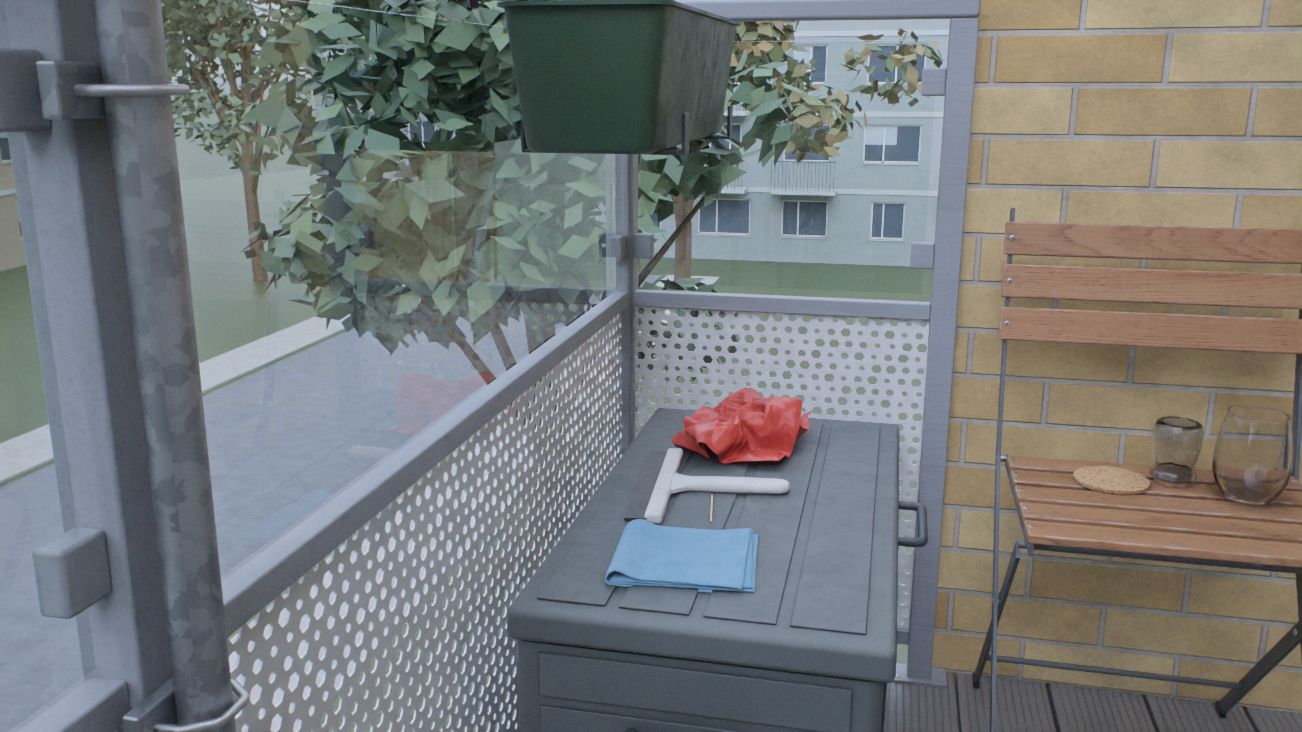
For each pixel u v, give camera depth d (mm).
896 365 1754
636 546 1247
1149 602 1782
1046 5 1604
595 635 1113
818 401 1797
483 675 1268
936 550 1794
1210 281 1538
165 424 603
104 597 635
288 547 826
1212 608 1762
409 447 1048
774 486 1426
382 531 988
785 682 1084
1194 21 1567
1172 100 1597
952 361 1714
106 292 598
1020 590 1825
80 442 612
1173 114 1602
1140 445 1725
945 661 1885
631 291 1808
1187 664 1793
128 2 550
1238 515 1371
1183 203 1627
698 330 1813
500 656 1322
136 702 649
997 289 1716
